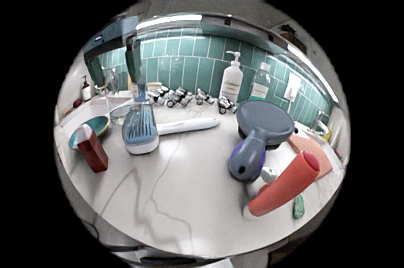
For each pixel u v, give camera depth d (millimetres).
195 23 239
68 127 178
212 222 69
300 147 178
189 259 242
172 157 130
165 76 402
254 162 95
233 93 355
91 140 64
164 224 61
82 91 261
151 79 410
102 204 51
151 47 312
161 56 344
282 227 53
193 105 315
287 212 68
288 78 328
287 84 345
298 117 433
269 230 55
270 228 57
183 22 227
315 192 78
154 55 339
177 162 124
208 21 176
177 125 170
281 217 65
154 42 297
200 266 77
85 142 56
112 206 56
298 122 451
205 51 328
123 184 82
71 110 215
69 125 186
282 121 121
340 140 199
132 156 117
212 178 112
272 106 143
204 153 145
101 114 384
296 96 368
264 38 183
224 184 106
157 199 80
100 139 125
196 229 62
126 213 57
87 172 69
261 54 297
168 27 250
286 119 121
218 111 300
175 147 146
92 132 68
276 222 61
